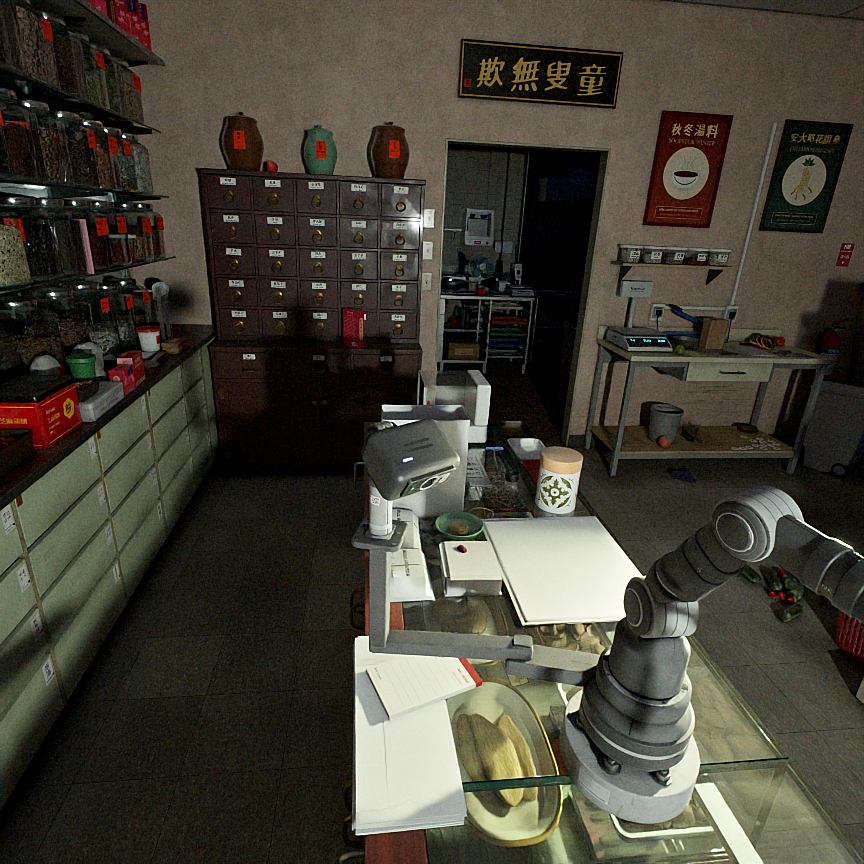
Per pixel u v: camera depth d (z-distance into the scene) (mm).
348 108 3285
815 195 3774
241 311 3352
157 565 2641
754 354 3614
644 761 644
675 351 3562
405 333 3513
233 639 2207
